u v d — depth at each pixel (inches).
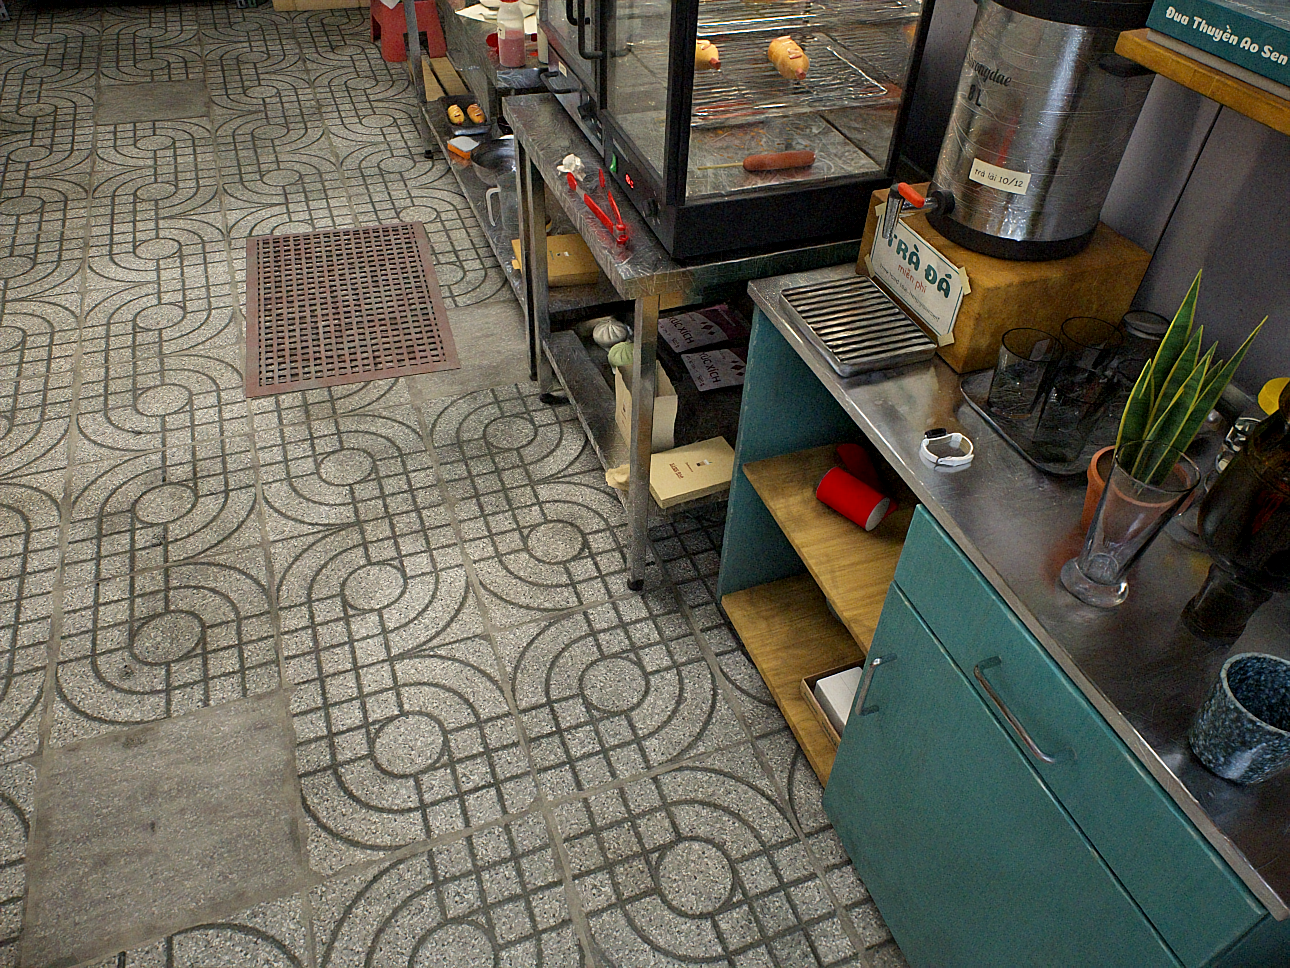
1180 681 36.46
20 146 135.94
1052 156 45.15
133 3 181.31
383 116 149.01
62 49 162.99
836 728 66.35
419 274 114.92
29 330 103.93
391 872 61.79
